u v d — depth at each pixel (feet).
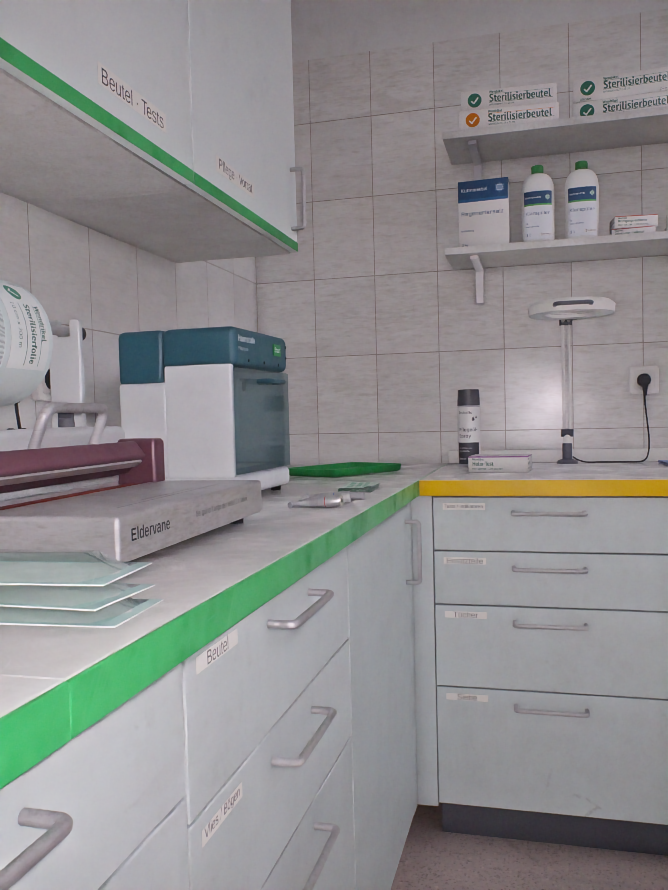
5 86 3.068
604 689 5.907
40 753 1.484
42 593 2.114
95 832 1.792
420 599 6.225
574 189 7.158
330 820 3.747
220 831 2.479
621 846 6.153
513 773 6.107
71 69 3.281
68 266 5.112
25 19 2.989
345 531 3.814
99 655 1.736
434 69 7.932
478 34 7.809
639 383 7.518
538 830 6.308
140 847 1.996
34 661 1.704
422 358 8.100
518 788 6.103
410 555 6.130
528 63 7.704
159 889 2.084
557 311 5.999
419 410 8.134
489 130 7.062
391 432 8.218
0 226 4.470
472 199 7.390
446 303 8.013
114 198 4.648
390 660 5.270
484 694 6.134
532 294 7.798
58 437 3.523
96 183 4.346
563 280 7.719
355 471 6.728
